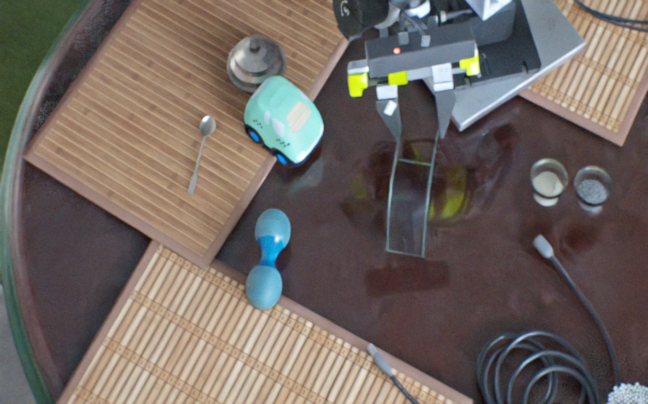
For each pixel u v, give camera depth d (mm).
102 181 1680
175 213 1657
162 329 1585
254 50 1723
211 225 1649
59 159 1697
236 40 1778
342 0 1527
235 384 1551
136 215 1655
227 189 1672
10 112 2083
